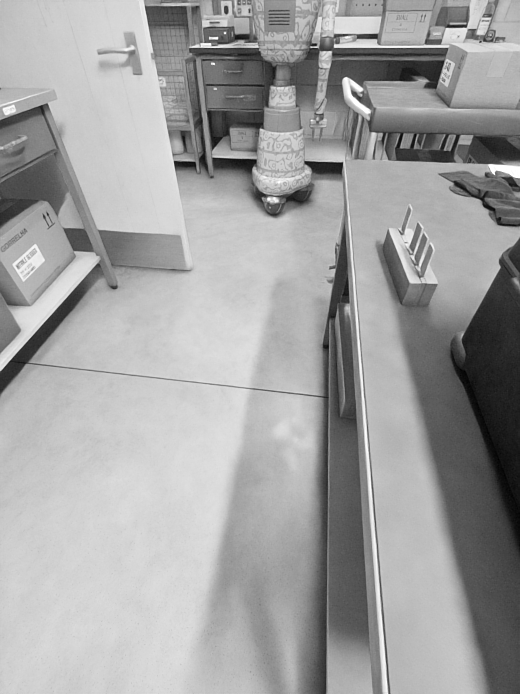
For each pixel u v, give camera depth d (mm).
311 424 1291
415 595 276
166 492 1117
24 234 1406
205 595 922
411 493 333
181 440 1249
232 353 1556
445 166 984
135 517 1063
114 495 1112
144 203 1757
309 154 2977
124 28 1259
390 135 2913
